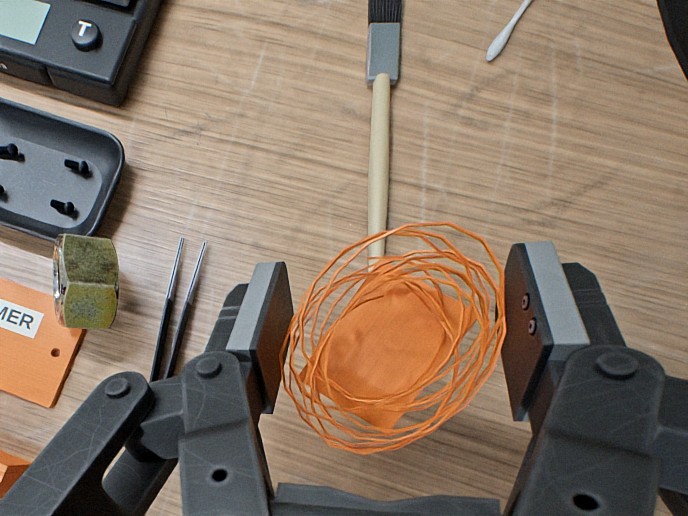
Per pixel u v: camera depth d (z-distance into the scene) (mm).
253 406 100
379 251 171
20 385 179
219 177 184
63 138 182
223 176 184
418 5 184
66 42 173
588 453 57
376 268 123
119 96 180
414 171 179
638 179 175
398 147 180
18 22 174
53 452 86
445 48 182
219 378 89
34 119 180
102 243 153
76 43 170
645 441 62
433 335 123
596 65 178
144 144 186
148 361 180
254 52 186
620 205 174
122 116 188
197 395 87
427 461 172
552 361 80
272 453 175
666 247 172
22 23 174
